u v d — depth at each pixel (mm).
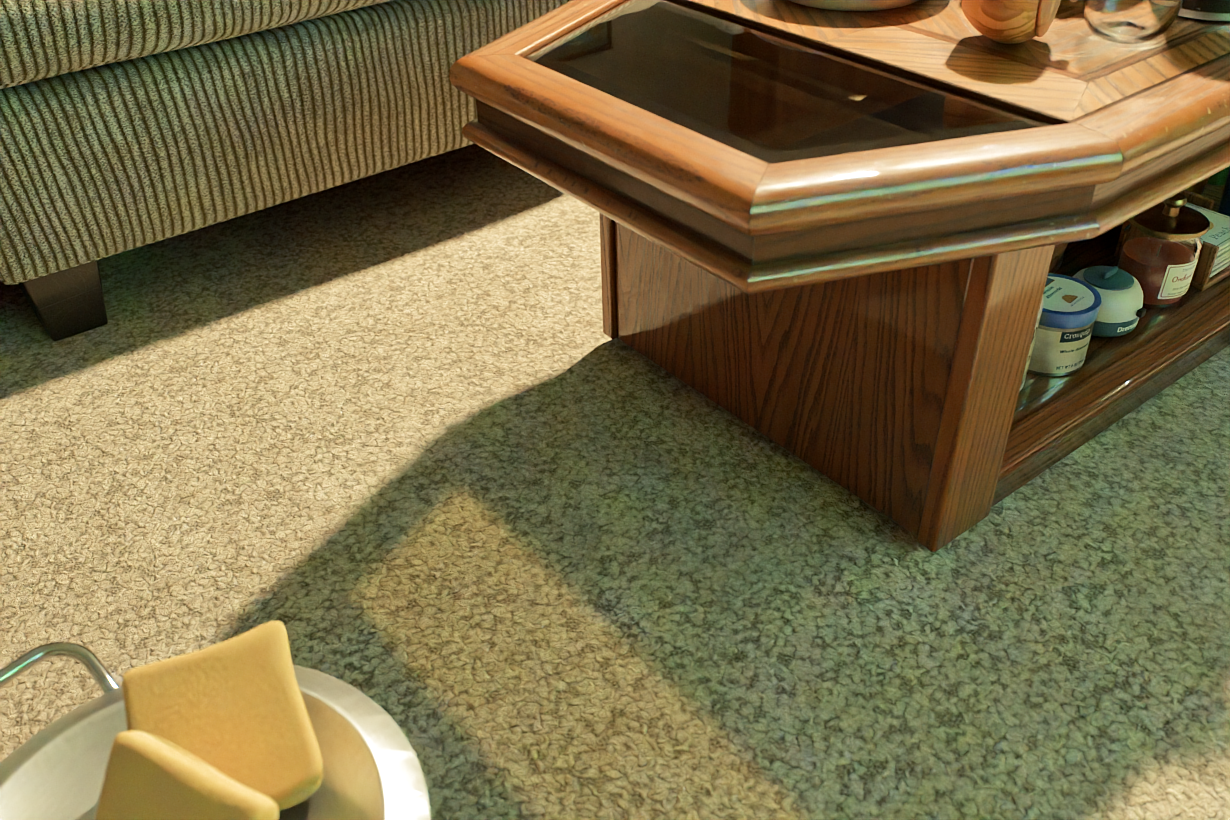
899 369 960
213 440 1196
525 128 932
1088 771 832
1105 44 943
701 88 1025
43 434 1212
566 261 1505
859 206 737
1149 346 1164
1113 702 883
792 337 1058
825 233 764
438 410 1230
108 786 614
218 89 1304
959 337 883
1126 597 975
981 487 1004
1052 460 1095
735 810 813
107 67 1251
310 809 682
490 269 1492
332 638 959
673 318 1206
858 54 939
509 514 1086
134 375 1303
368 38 1394
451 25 1457
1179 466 1120
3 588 1019
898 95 907
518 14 1513
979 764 839
